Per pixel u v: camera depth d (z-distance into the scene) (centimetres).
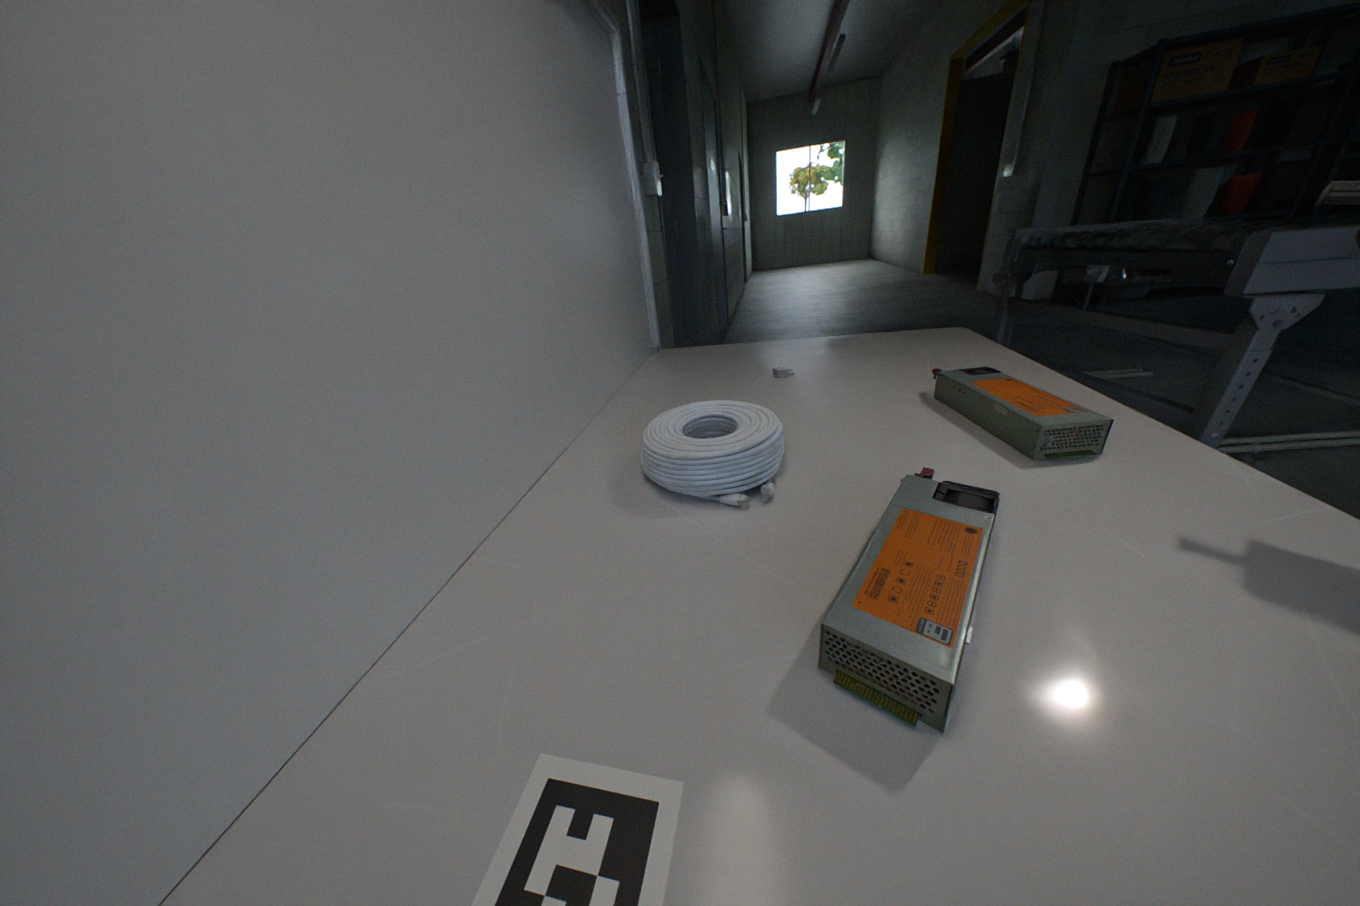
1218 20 319.2
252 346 24.1
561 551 40.3
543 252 56.3
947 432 52.1
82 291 18.1
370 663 30.7
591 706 26.2
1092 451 43.6
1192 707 22.2
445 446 38.4
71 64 18.0
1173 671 23.9
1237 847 17.5
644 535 40.9
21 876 16.3
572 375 63.9
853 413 60.5
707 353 101.4
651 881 18.7
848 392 67.9
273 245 25.3
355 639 29.7
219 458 22.5
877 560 28.8
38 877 16.7
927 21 642.1
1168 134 326.7
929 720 22.7
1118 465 41.9
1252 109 335.7
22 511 16.6
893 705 23.5
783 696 25.3
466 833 21.1
